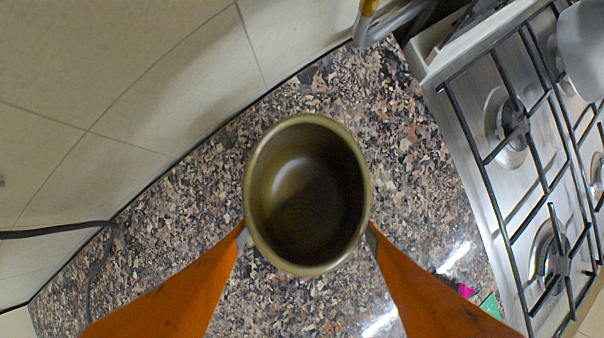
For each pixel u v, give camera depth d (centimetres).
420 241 30.0
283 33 23.6
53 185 16.1
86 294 27.7
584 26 26.3
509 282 33.4
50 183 15.6
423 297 8.0
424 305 7.6
